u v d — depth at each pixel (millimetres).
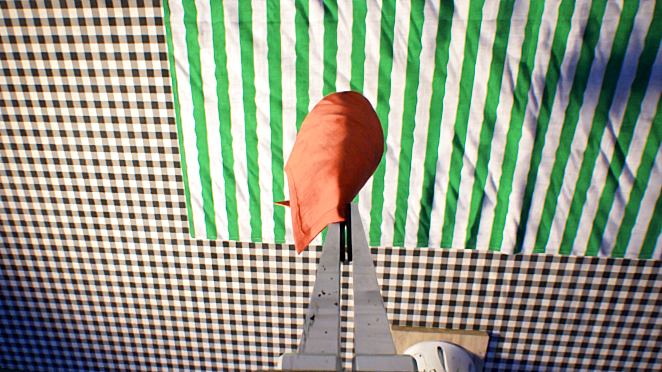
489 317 632
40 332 739
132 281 676
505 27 481
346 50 509
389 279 625
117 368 753
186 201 609
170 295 678
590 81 494
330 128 255
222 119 557
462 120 526
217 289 664
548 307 615
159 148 583
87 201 628
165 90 551
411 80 514
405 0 482
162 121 568
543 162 535
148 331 712
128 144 586
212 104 551
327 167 189
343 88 526
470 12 479
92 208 631
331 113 288
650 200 539
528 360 654
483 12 478
